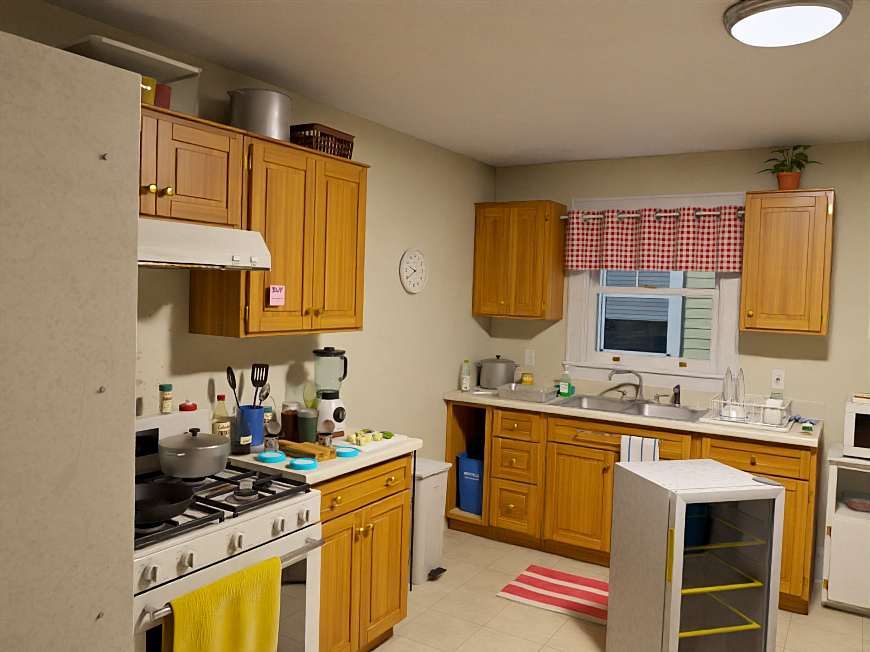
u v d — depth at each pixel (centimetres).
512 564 397.0
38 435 82.4
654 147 405.1
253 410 277.5
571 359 459.0
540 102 317.2
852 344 374.0
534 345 474.0
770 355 395.8
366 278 366.5
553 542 414.3
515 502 417.6
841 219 375.8
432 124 366.8
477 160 463.7
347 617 269.5
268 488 238.7
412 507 355.7
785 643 313.7
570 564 399.5
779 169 380.2
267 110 264.8
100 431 89.3
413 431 412.6
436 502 372.8
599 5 208.0
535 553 414.9
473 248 464.8
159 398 249.2
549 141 398.8
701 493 254.3
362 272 312.8
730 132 361.8
